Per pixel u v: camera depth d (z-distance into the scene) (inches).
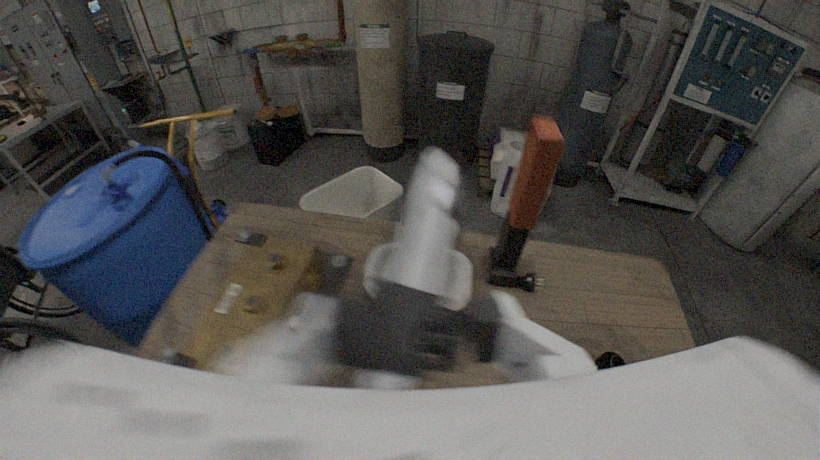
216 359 11.72
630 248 66.51
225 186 79.01
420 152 83.82
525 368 3.05
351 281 18.34
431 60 61.38
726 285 57.54
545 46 68.53
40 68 70.13
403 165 87.26
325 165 86.60
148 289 23.11
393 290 3.13
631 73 67.30
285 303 14.28
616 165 86.44
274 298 14.43
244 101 94.06
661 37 55.43
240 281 15.00
